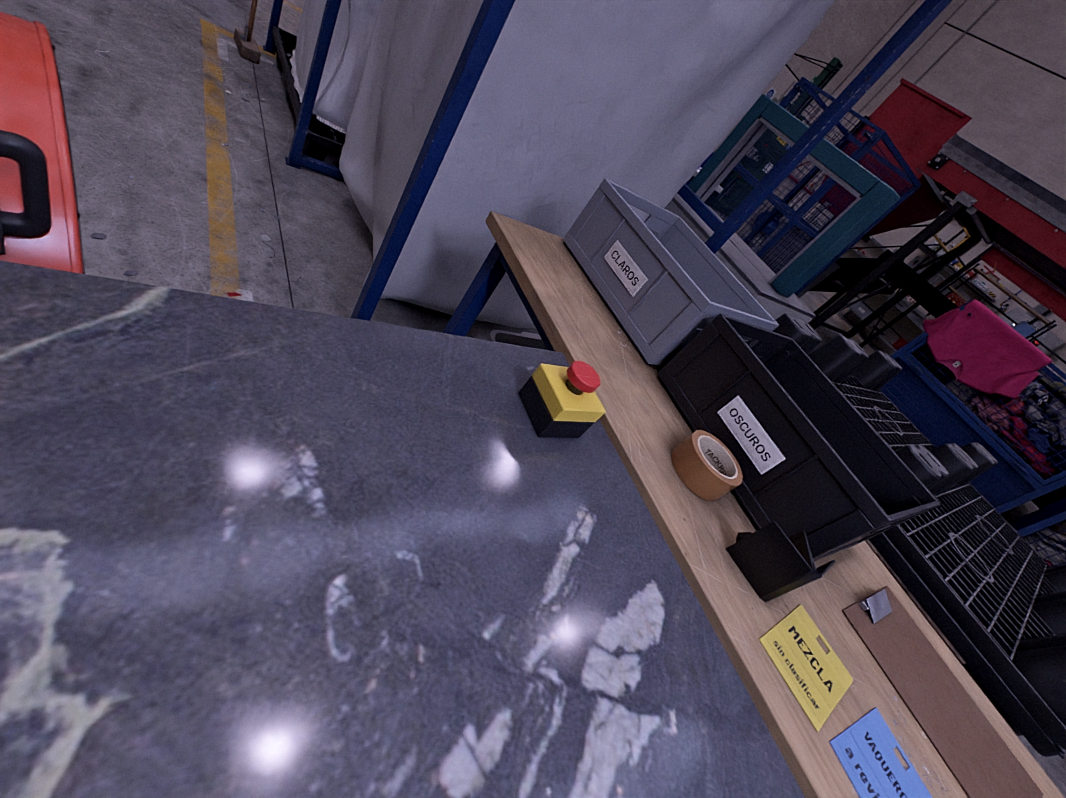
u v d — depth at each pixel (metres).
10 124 0.529
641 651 0.424
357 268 1.894
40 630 0.233
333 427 0.399
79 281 0.360
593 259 1.040
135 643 0.249
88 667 0.234
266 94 2.408
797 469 0.708
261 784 0.240
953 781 0.618
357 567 0.336
